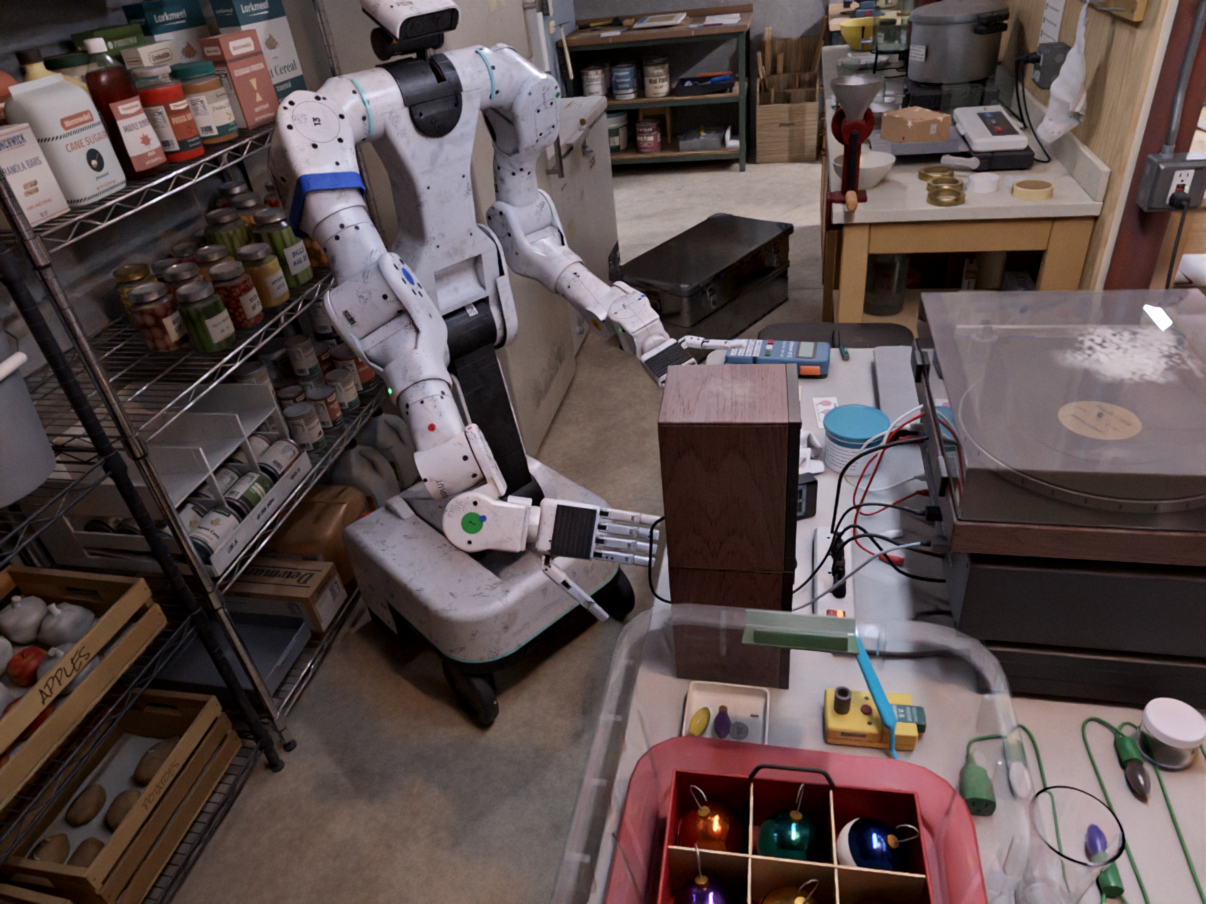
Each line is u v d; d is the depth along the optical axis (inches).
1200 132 86.90
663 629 44.26
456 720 76.29
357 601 86.20
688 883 29.17
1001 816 33.64
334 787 71.65
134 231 77.59
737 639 38.79
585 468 108.45
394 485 96.25
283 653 76.51
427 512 76.78
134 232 77.59
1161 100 63.56
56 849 62.04
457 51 53.17
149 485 58.01
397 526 77.82
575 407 122.06
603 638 82.89
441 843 66.19
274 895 64.05
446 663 72.42
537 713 75.97
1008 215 75.34
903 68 121.93
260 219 73.49
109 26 71.42
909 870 30.77
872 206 78.52
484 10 86.56
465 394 63.59
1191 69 60.37
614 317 59.97
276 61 75.48
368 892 63.44
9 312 65.54
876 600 44.37
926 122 85.15
